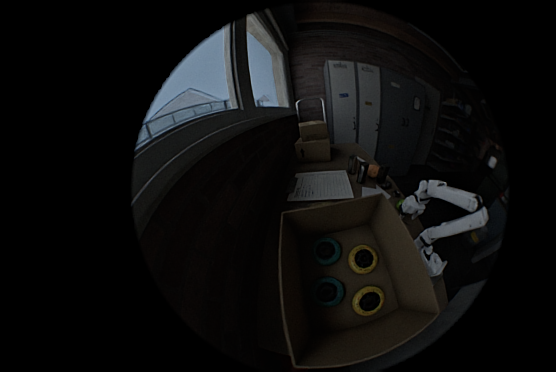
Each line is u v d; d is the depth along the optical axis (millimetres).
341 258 254
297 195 457
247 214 318
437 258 116
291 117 1064
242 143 303
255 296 207
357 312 124
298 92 1125
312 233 295
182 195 88
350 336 65
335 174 547
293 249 221
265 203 462
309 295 182
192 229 101
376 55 566
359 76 696
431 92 709
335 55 681
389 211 203
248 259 263
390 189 432
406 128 1093
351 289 185
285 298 99
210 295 66
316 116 1419
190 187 111
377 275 198
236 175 282
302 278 215
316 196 442
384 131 1175
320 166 631
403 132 1146
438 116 1030
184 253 61
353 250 249
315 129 569
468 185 1121
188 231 89
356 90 832
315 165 646
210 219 160
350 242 286
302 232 282
